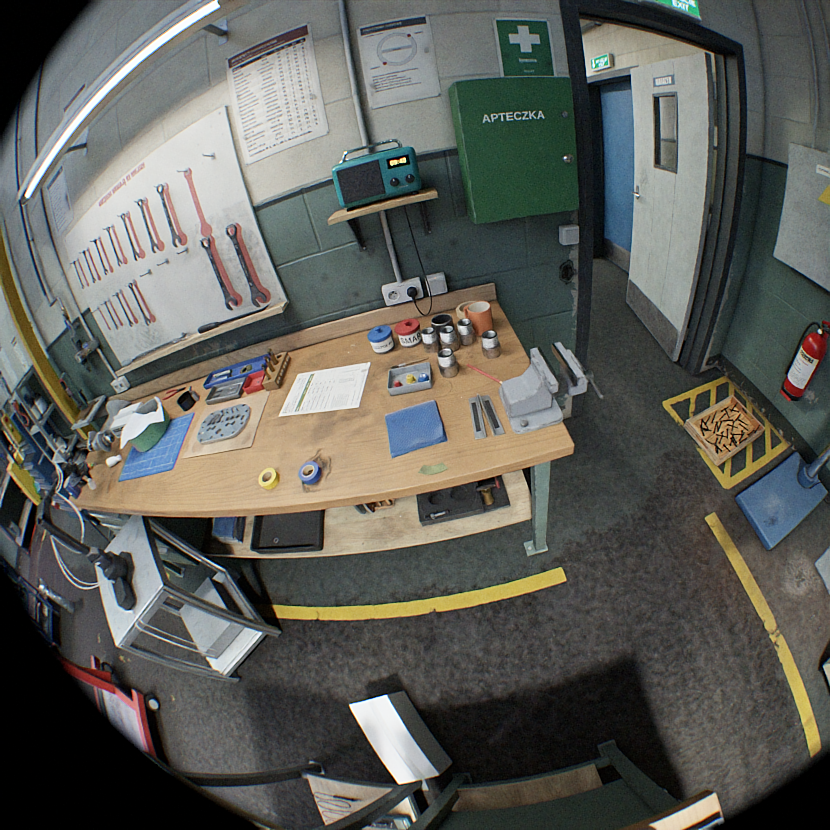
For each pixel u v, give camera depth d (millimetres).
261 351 1163
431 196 881
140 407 868
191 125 595
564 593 1102
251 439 816
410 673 852
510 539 1349
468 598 1136
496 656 909
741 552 1017
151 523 729
